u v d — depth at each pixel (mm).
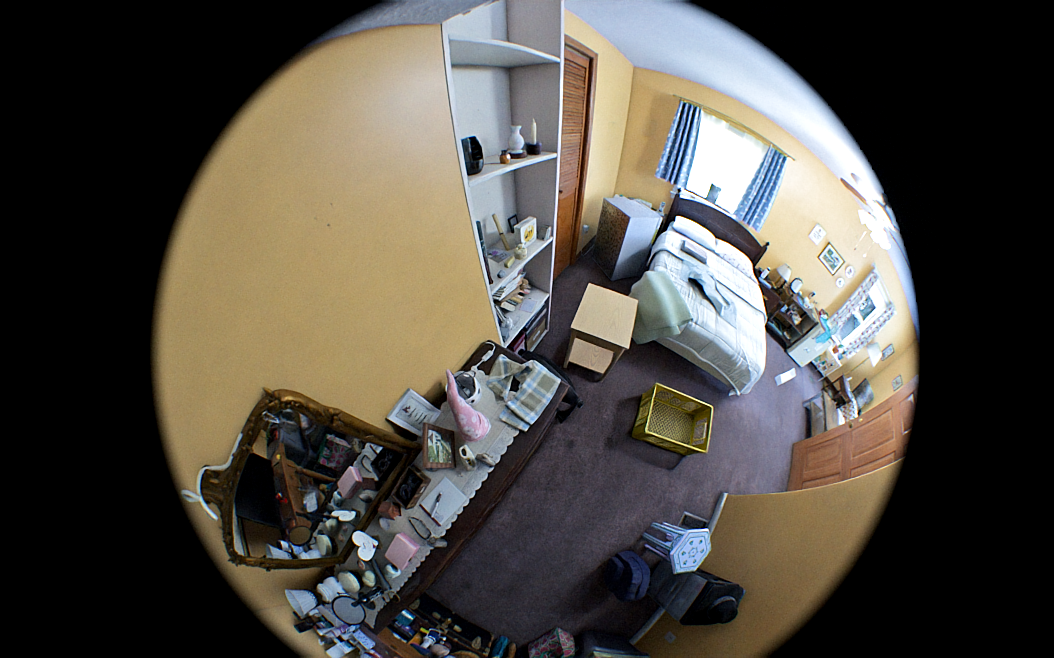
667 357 1901
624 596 695
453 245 614
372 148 230
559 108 526
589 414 1663
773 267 1660
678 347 1635
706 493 1250
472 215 604
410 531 628
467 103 442
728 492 1210
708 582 482
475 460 785
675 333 1434
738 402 1627
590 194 1896
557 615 831
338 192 236
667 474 1384
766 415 1512
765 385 1688
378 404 629
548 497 1359
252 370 194
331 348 397
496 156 703
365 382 544
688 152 1344
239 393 160
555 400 931
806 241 1008
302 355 321
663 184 1990
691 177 1634
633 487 1362
